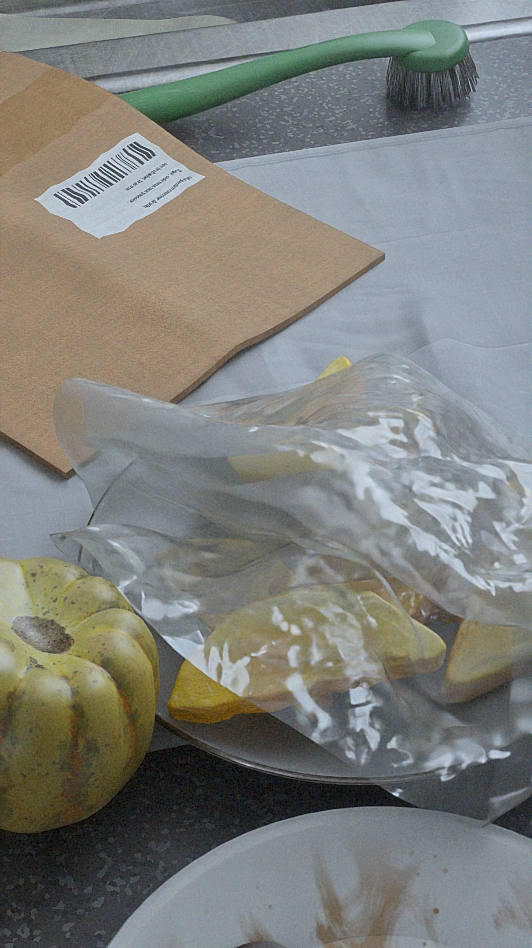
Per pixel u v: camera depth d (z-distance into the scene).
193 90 0.950
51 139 0.930
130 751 0.581
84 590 0.597
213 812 0.626
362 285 0.856
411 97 0.974
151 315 0.824
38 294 0.842
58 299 0.838
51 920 0.593
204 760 0.643
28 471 0.757
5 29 1.436
